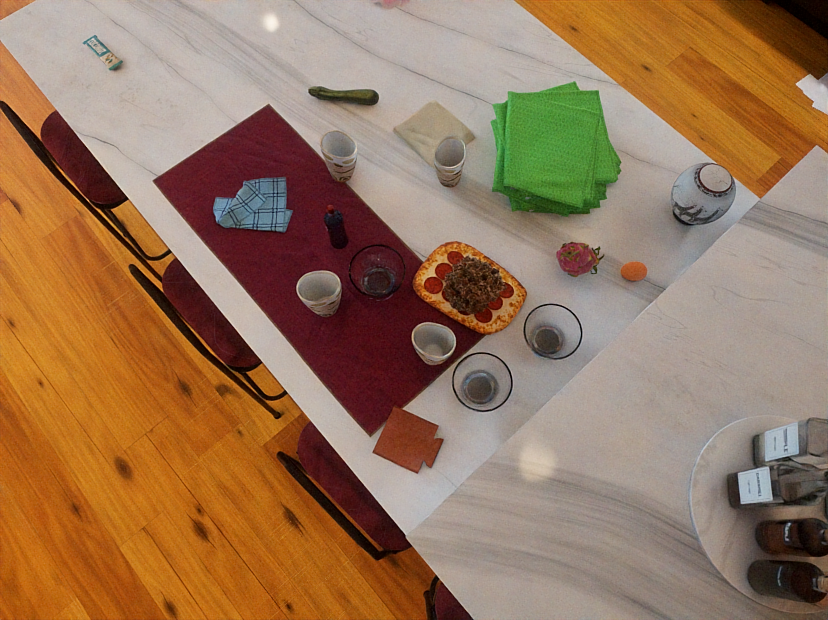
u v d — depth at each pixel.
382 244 1.385
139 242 2.332
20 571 1.908
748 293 1.114
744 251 1.145
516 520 0.968
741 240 1.154
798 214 1.176
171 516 1.975
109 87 1.539
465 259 1.296
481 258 1.365
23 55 1.575
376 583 1.910
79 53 1.578
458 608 1.222
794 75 2.666
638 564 0.946
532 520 0.968
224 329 1.533
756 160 2.500
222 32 1.608
